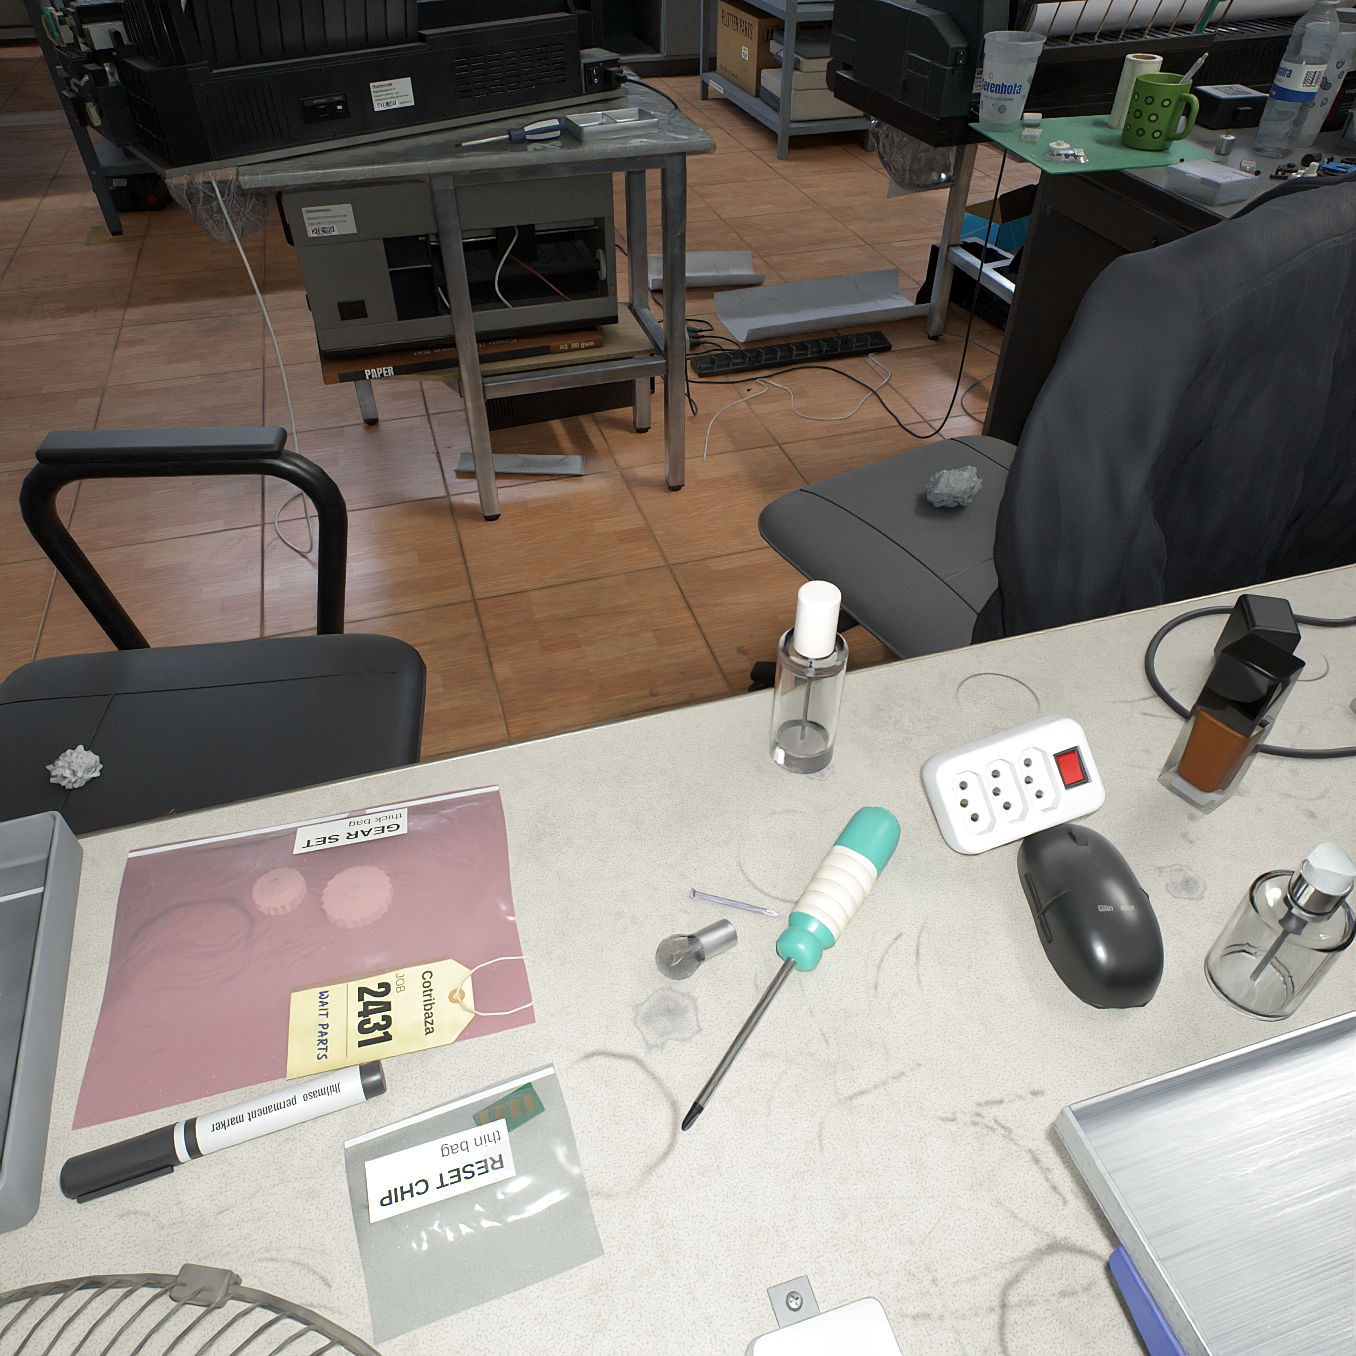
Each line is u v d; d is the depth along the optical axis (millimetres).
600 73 1937
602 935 536
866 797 609
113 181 3623
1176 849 580
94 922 542
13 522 2168
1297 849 581
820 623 550
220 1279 402
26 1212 424
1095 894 511
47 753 1045
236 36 1545
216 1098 470
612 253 1978
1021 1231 428
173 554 2081
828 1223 430
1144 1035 495
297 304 3057
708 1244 424
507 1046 490
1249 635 553
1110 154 1623
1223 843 584
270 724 1075
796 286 3035
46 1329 401
